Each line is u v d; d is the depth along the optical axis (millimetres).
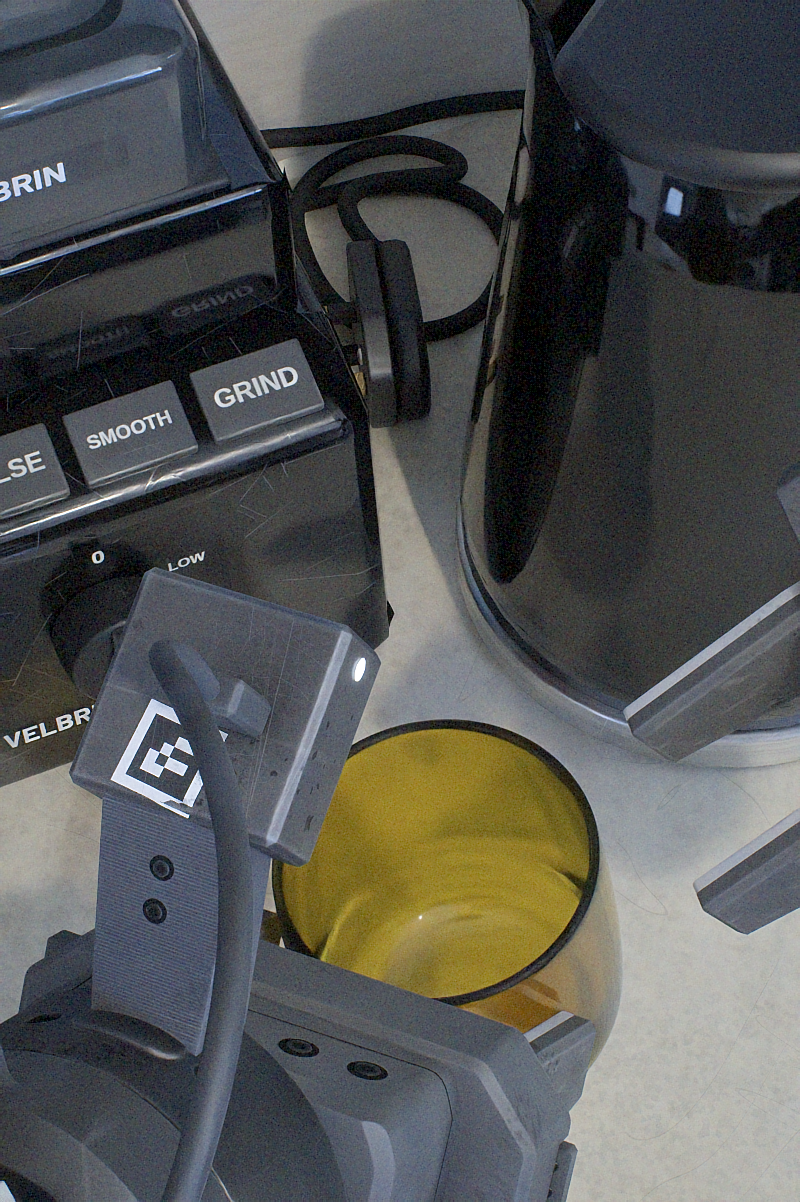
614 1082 881
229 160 845
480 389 910
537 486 883
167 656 484
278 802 529
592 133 781
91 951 640
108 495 860
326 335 884
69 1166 505
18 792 946
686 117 769
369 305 993
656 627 890
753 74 777
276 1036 609
